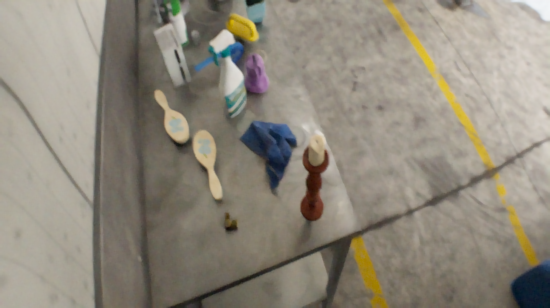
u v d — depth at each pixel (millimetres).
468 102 2326
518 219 1858
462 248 1816
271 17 1445
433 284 1735
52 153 541
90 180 697
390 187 2031
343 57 2598
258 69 1170
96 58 879
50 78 572
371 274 1784
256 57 1159
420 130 2226
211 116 1191
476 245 1815
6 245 366
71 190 595
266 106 1201
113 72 1018
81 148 681
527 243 1775
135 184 1013
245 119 1177
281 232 965
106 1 1051
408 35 2690
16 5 486
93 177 717
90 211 664
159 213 1014
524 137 2154
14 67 448
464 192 1985
